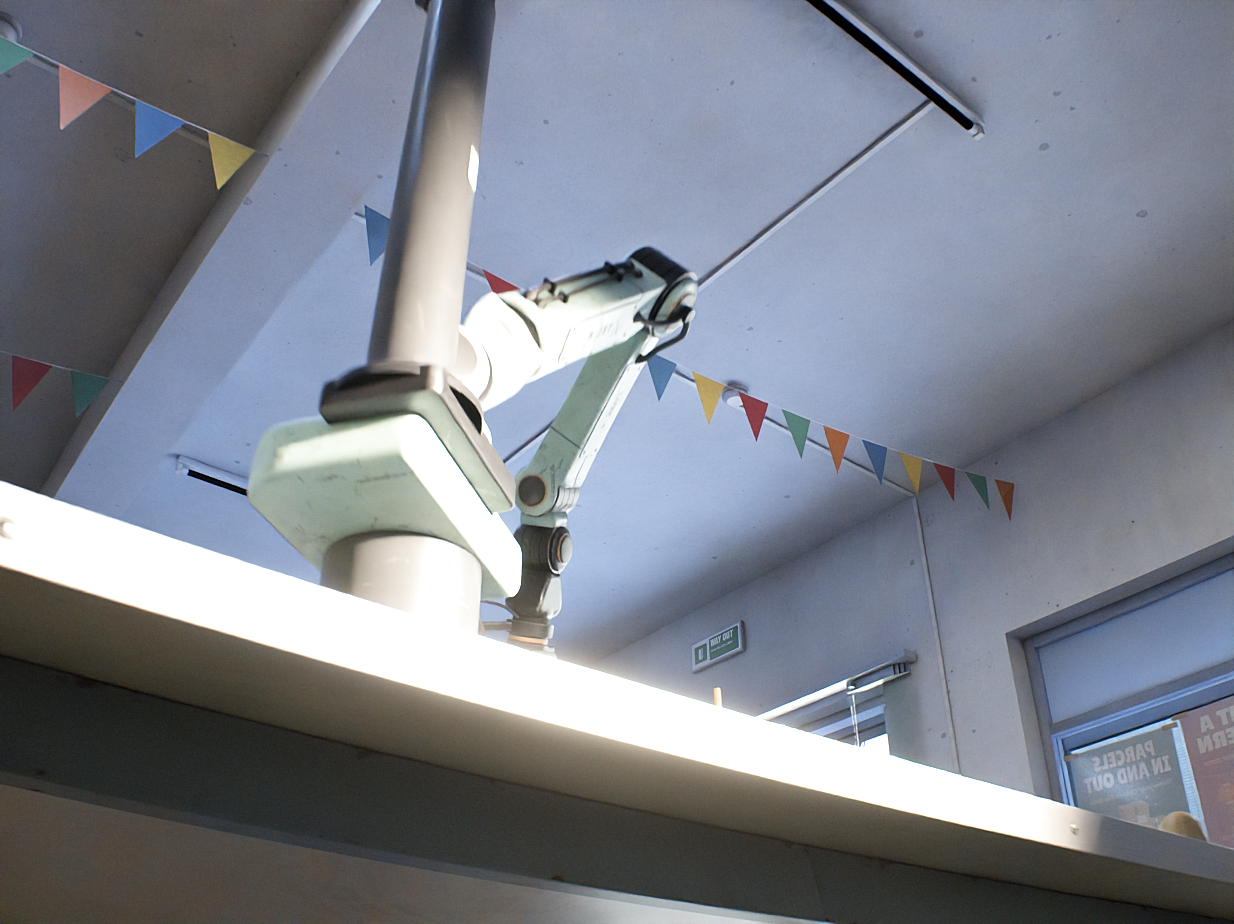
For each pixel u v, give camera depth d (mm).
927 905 619
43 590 327
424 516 640
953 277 3553
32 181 3140
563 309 849
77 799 376
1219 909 810
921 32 2776
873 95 2947
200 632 351
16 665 369
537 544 1043
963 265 3506
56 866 643
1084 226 3355
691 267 3511
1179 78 2877
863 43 2732
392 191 3223
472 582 672
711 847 536
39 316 3648
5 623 347
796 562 5116
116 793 372
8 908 769
